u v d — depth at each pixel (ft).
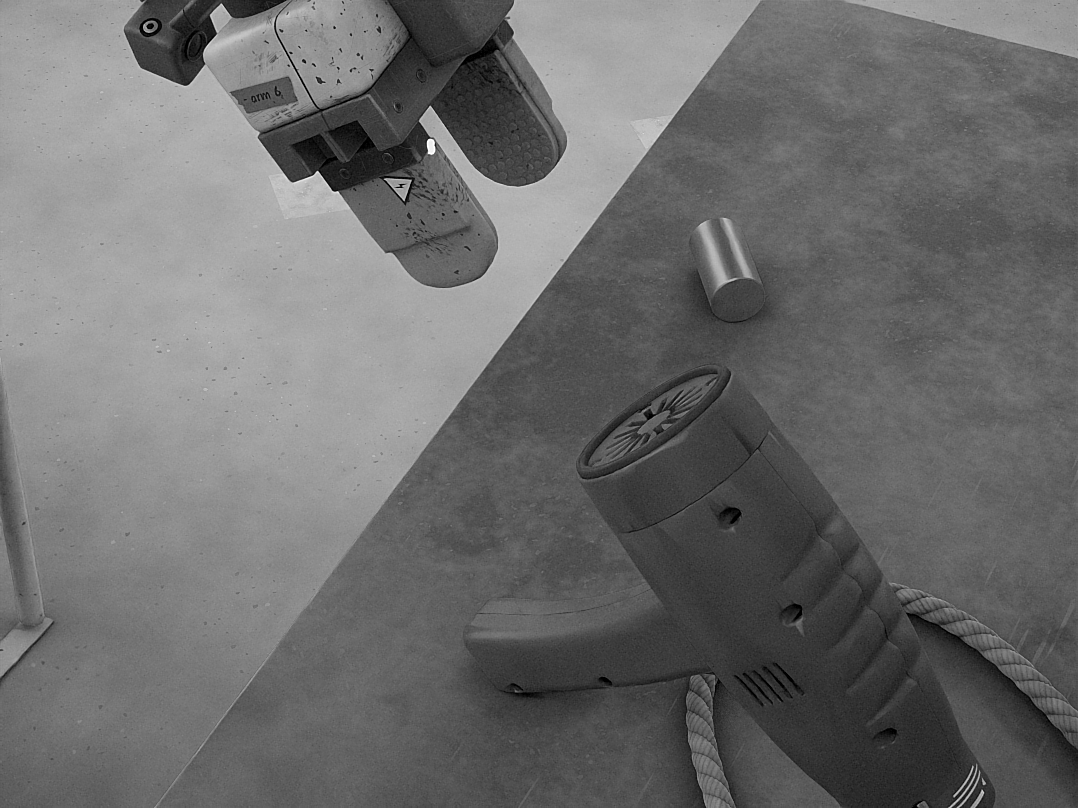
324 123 2.292
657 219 4.042
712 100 4.358
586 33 10.209
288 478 7.811
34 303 8.536
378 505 7.718
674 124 4.287
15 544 6.920
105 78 9.788
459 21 2.268
